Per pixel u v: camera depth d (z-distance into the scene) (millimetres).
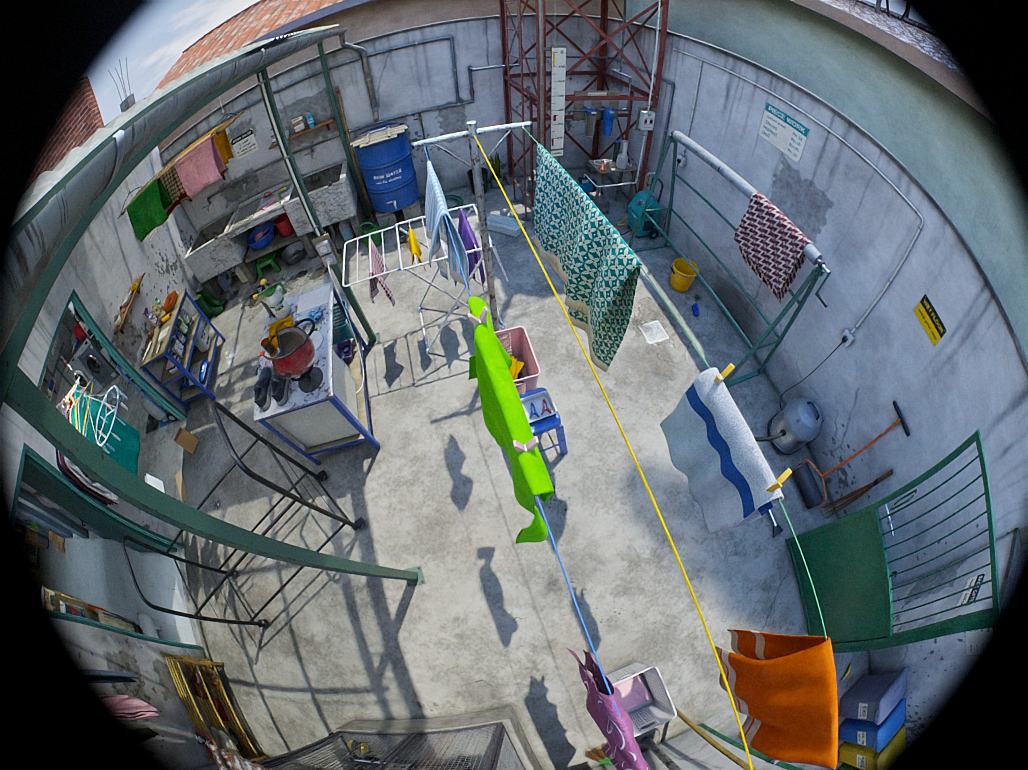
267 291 1981
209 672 1265
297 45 884
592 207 1151
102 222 1160
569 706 1599
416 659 1772
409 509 2305
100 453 272
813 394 2264
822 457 2243
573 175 4408
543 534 993
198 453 2462
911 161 974
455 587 2039
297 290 3449
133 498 342
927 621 499
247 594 1873
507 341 2723
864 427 1773
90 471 231
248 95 2158
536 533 953
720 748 831
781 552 2007
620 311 1319
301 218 3223
